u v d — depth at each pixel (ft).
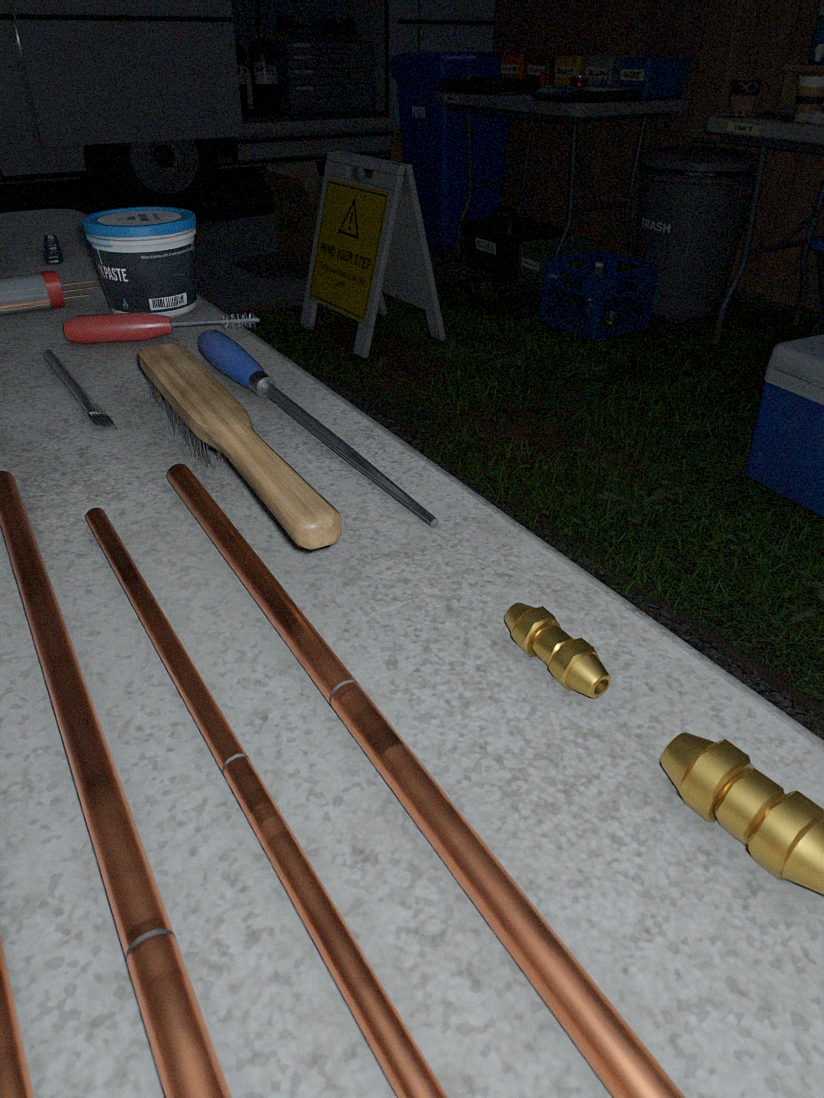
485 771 0.866
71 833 0.797
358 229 8.956
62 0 13.365
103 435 1.594
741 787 0.764
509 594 1.141
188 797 0.835
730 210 9.529
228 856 0.775
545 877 0.756
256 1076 0.611
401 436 7.399
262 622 1.085
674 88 10.394
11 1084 0.579
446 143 12.760
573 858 0.774
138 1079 0.609
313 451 1.534
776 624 5.021
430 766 0.871
